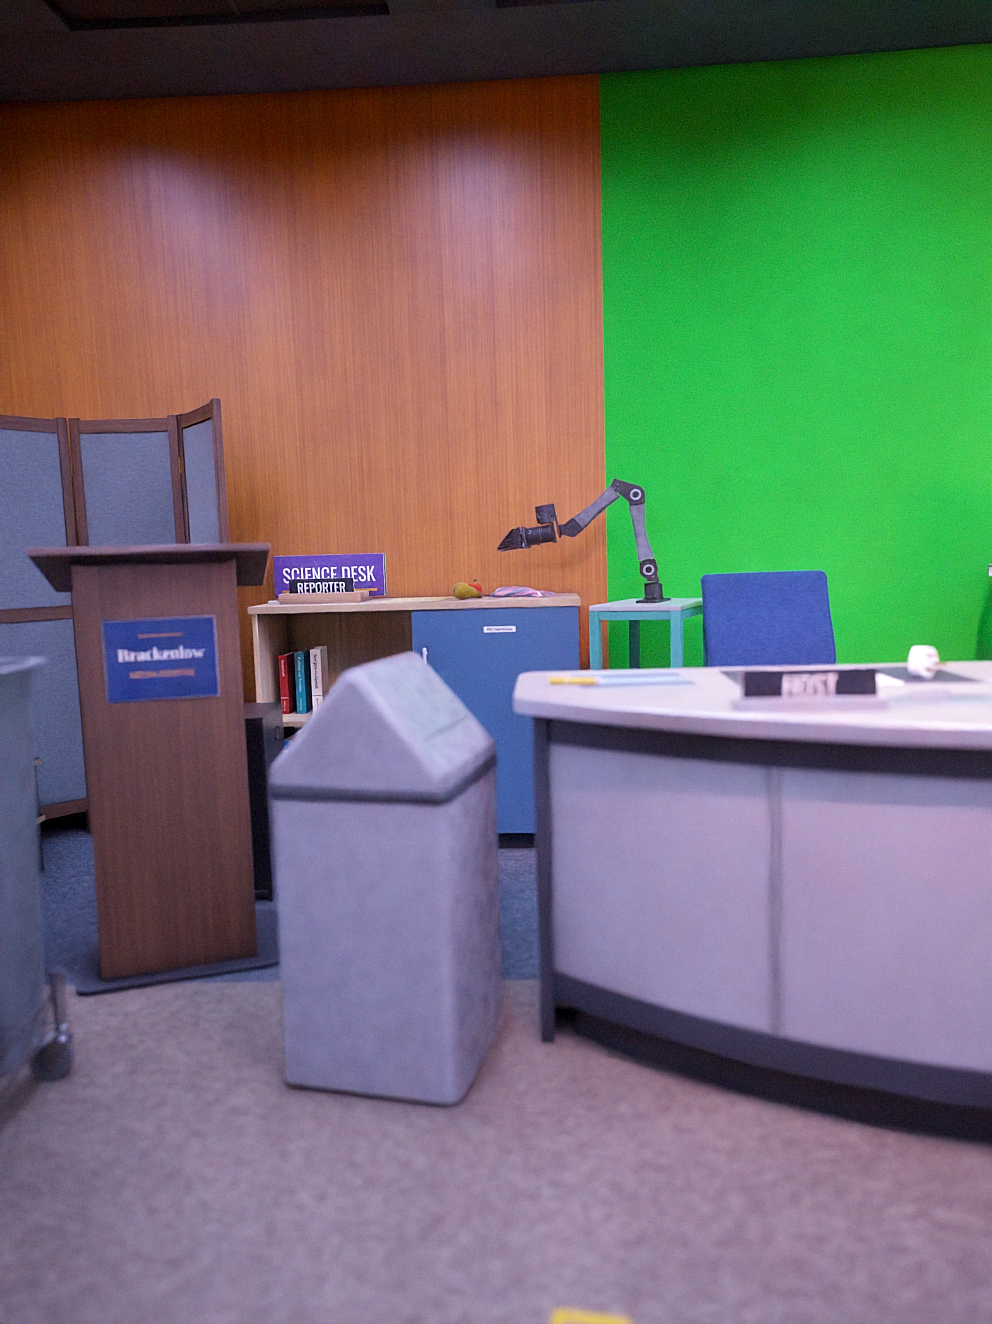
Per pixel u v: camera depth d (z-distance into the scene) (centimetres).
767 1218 152.1
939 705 172.5
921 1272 140.8
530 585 370.4
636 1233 149.4
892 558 361.7
